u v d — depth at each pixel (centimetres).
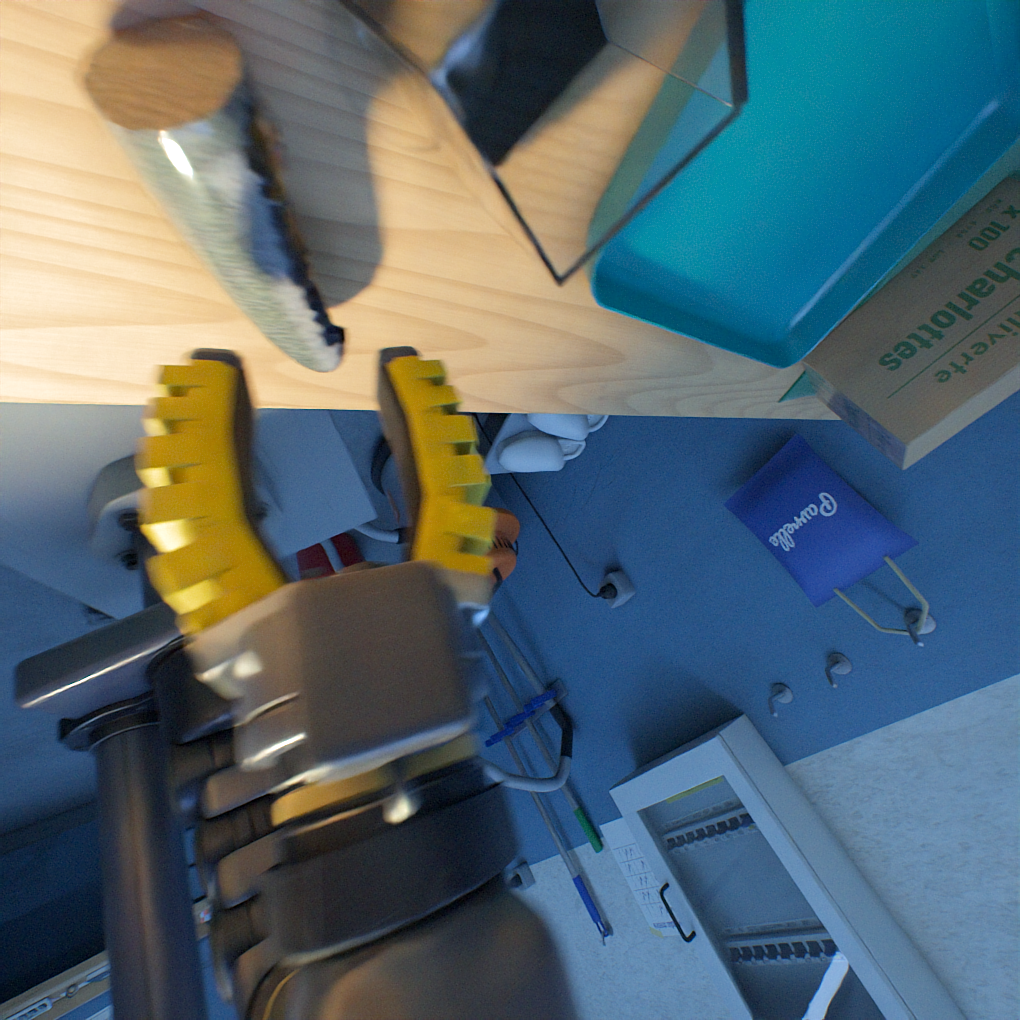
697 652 115.1
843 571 84.0
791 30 21.8
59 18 12.4
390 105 17.0
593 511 136.3
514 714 178.8
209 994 235.4
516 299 26.3
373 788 7.9
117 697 39.2
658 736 127.1
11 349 17.2
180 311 18.9
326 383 24.6
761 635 102.4
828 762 94.7
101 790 38.1
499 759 190.6
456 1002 6.8
